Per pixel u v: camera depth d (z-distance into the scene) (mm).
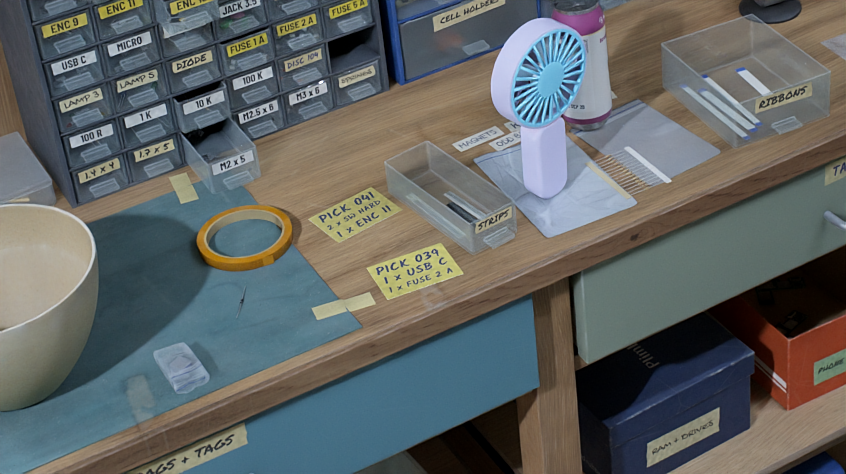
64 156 1622
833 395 1906
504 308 1514
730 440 1862
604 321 1586
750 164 1600
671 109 1696
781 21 1819
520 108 1501
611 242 1531
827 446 1894
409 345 1461
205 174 1681
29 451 1357
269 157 1696
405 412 1507
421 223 1573
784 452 1838
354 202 1612
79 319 1356
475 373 1530
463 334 1502
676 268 1605
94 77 1616
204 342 1453
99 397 1405
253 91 1724
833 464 1965
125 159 1660
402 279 1502
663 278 1602
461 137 1691
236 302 1496
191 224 1606
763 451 1843
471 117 1721
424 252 1533
